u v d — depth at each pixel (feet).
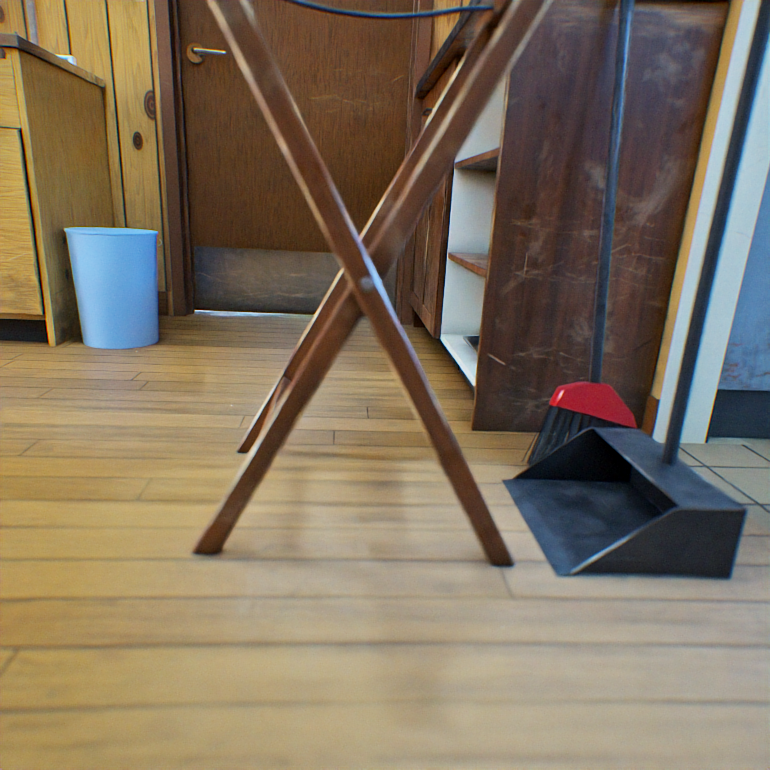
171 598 2.445
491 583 2.645
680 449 4.302
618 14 3.691
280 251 8.164
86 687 2.000
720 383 4.415
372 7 7.389
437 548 2.892
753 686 2.158
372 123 7.768
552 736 1.901
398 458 3.894
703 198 3.916
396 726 1.904
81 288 6.061
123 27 7.077
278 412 2.556
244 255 8.151
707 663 2.252
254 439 3.821
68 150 6.376
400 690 2.042
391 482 3.552
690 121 3.897
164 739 1.824
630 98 3.833
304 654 2.180
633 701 2.056
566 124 3.854
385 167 7.934
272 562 2.715
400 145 7.866
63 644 2.181
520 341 4.260
